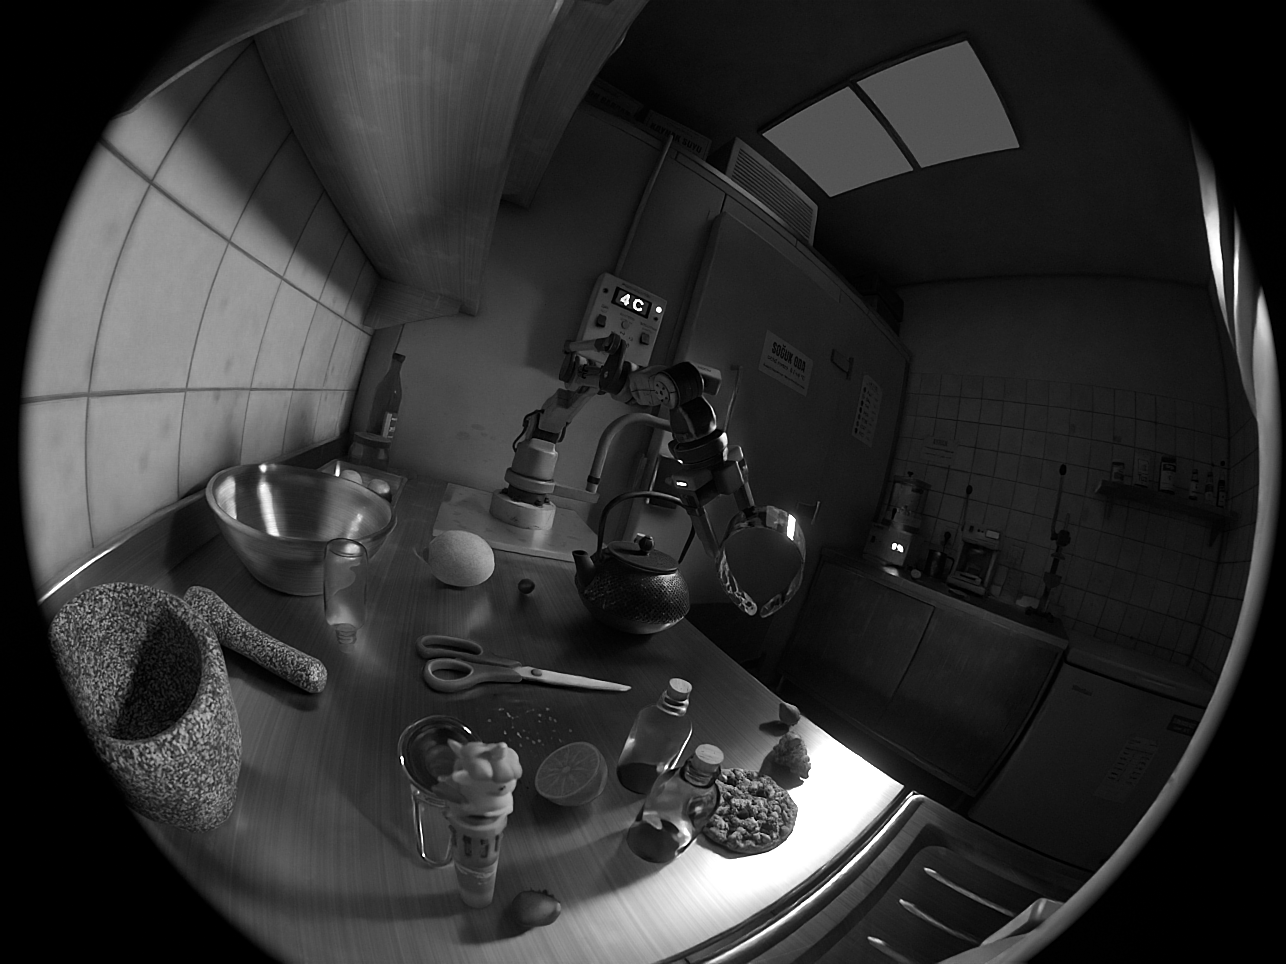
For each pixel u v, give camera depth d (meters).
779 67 0.925
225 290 0.172
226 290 0.174
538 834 0.133
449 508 0.663
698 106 1.304
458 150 0.230
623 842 0.142
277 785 0.065
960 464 1.654
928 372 1.936
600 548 0.449
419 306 0.719
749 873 0.121
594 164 0.960
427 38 0.099
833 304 1.456
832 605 1.625
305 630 0.203
